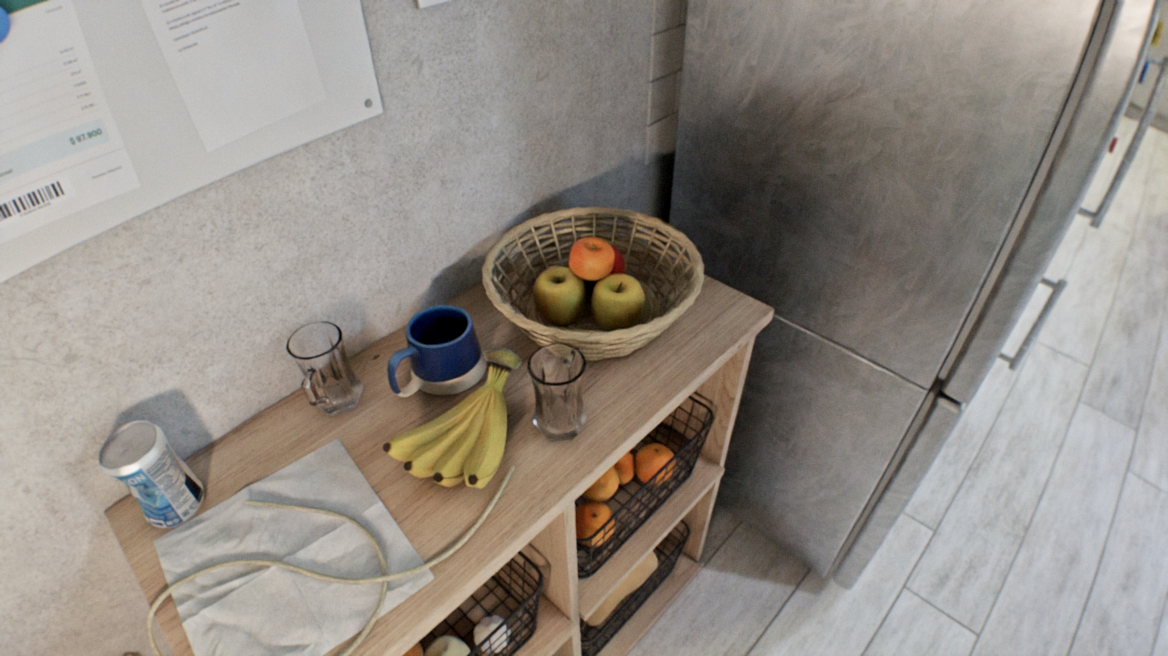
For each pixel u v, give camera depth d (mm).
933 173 804
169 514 636
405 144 752
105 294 572
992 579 1460
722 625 1419
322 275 755
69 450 611
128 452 594
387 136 728
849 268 977
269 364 758
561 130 940
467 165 839
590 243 823
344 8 607
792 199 985
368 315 838
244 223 649
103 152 507
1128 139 3367
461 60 751
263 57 573
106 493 666
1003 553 1509
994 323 848
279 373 776
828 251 988
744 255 1116
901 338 974
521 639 912
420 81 724
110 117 498
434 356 750
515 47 800
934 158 792
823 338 1090
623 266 885
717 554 1550
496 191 902
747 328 868
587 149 1006
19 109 440
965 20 676
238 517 664
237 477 704
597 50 912
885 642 1368
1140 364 1981
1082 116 638
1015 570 1473
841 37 794
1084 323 2143
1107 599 1392
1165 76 947
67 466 617
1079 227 2622
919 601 1434
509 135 869
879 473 1155
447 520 659
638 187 1165
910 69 753
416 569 611
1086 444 1745
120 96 496
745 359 975
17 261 492
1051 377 1951
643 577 1330
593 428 745
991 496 1635
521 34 797
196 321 660
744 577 1503
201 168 581
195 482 669
